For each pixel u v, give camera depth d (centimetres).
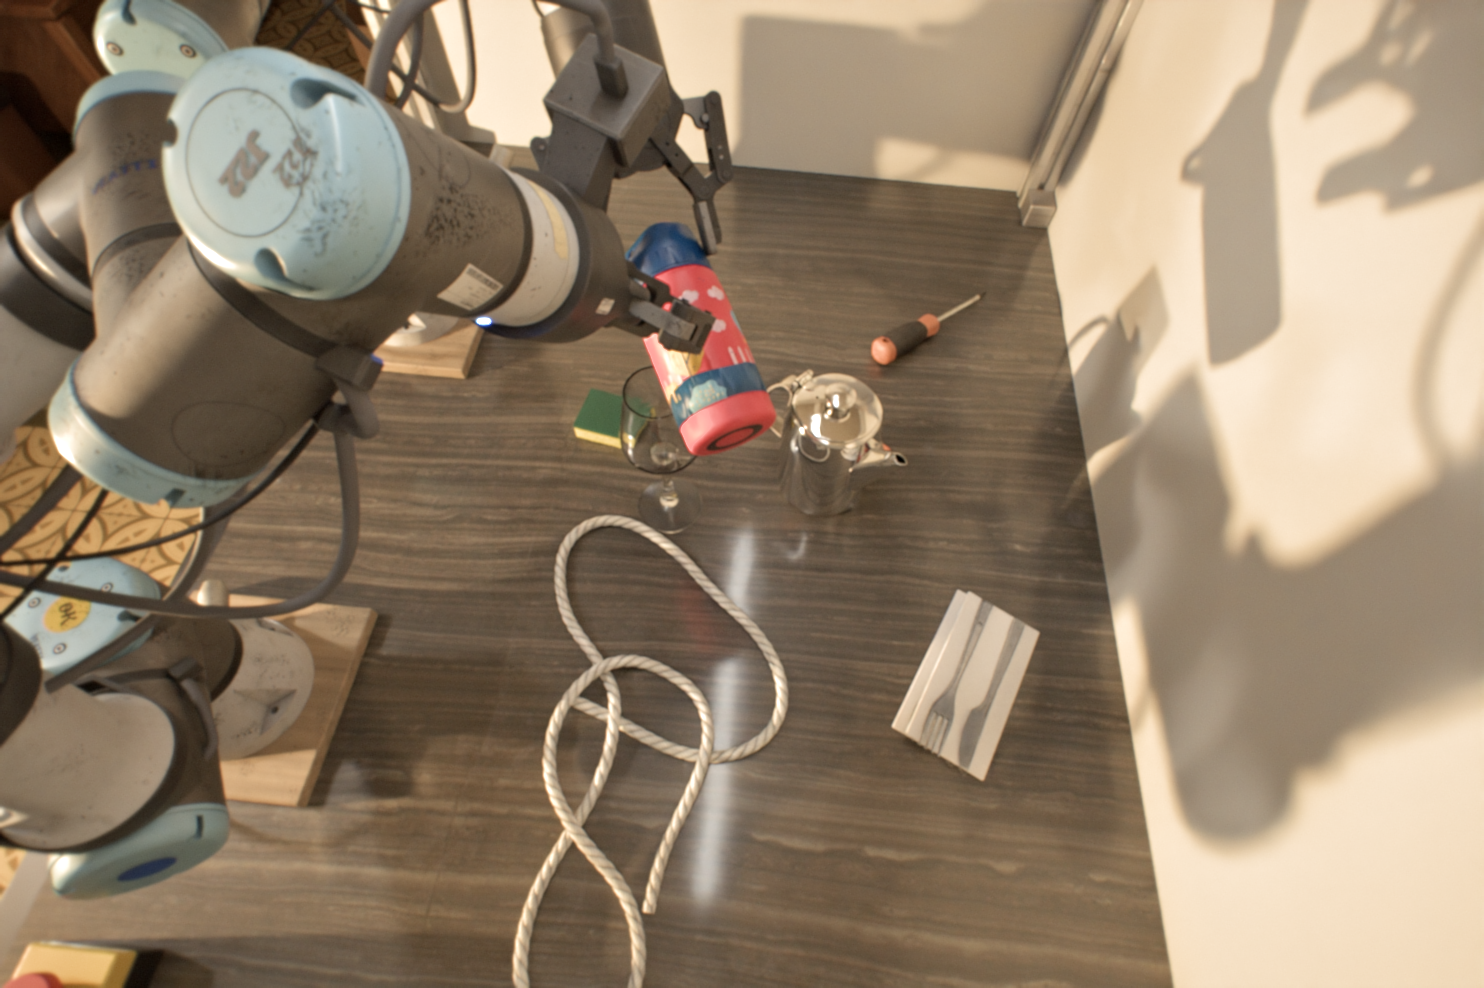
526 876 61.6
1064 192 100.0
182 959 57.9
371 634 71.6
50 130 206.3
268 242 19.1
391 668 70.0
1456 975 36.7
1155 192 75.0
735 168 109.5
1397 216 44.9
